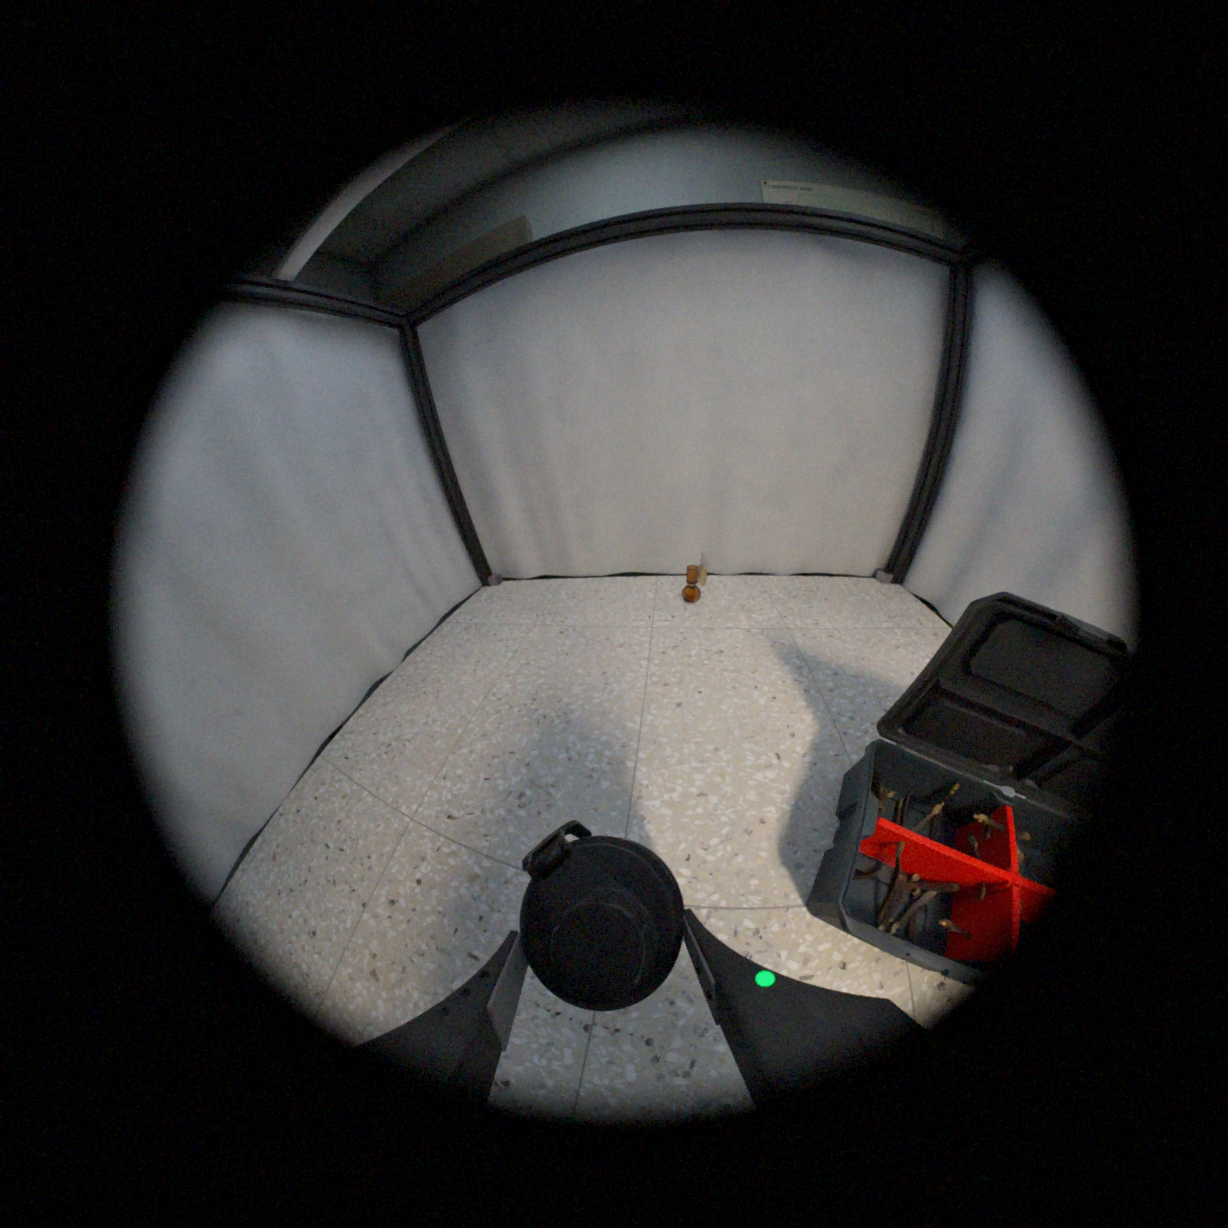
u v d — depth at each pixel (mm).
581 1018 102
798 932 141
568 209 394
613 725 390
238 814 160
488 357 504
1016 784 104
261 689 259
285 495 287
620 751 352
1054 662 75
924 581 518
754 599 634
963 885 92
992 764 128
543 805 294
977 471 311
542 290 387
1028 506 210
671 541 737
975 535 351
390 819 262
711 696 412
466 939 156
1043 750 86
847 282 265
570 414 571
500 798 302
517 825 271
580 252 331
